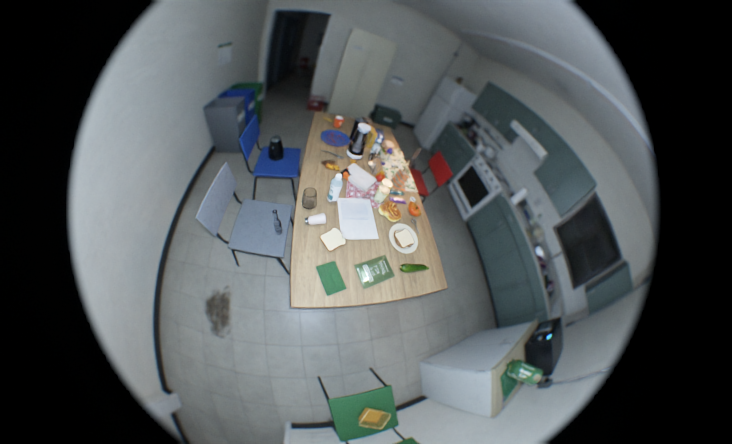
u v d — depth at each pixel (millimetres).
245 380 637
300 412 609
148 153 533
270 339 954
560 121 1055
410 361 1145
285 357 907
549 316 832
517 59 1118
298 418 559
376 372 1025
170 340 463
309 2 1282
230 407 378
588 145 680
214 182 704
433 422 461
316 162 1134
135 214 456
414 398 887
